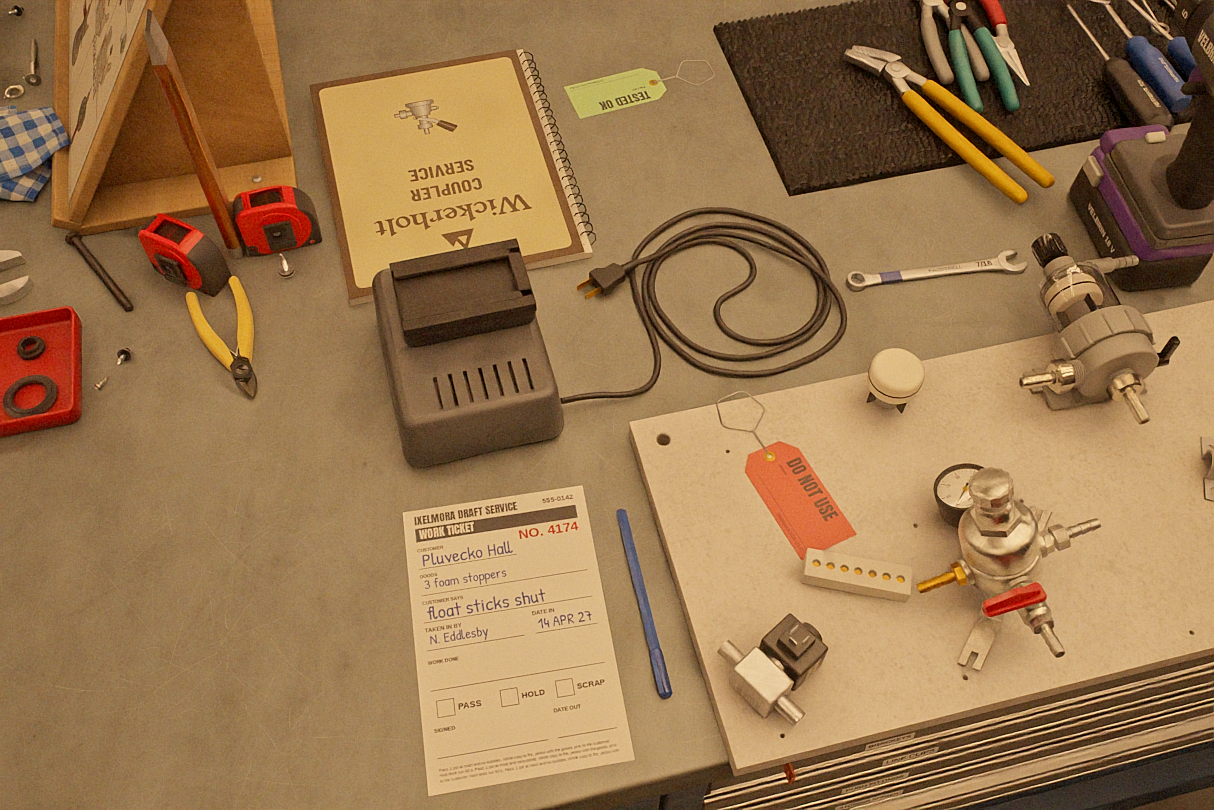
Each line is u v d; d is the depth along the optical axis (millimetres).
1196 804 1661
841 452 891
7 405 926
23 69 1156
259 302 994
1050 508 864
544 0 1218
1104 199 1009
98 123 965
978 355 942
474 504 885
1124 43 1178
